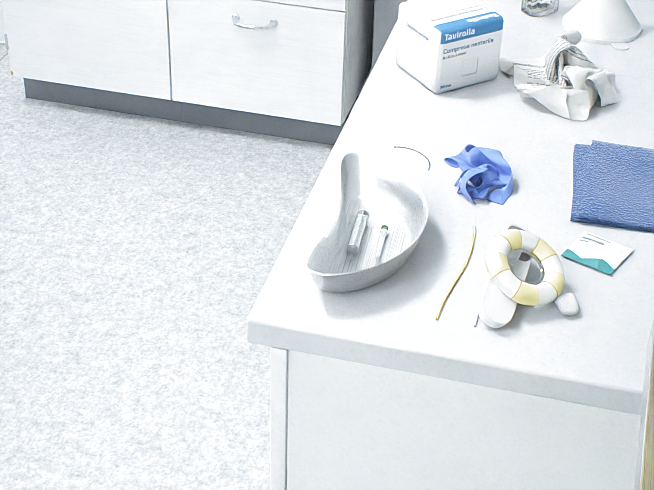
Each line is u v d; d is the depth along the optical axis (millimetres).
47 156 3318
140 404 2568
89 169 3273
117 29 3287
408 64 1788
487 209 1529
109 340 2727
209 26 3216
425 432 1378
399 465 1414
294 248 1454
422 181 1576
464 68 1750
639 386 1279
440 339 1330
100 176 3248
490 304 1339
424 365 1323
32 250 2983
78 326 2762
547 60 1786
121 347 2709
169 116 3479
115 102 3498
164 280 2903
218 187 3221
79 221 3083
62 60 3381
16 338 2724
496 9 1982
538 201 1546
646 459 1082
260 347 2721
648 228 1495
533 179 1586
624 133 1684
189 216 3113
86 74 3387
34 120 3465
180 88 3338
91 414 2541
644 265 1445
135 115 3501
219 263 2961
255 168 3298
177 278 2910
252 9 3160
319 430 1416
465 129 1681
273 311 1361
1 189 3187
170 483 2396
